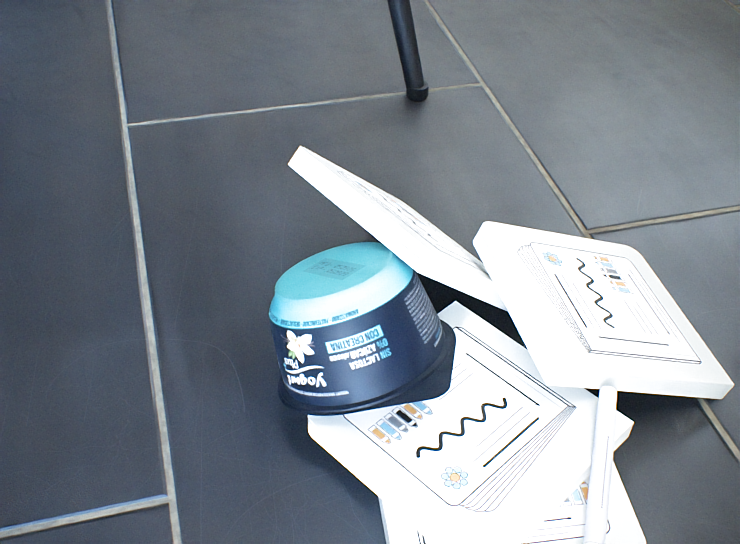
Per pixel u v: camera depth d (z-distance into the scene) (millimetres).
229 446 490
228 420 503
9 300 567
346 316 452
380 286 460
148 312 564
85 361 532
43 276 584
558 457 461
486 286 524
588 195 669
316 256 510
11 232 616
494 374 501
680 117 753
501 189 671
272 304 486
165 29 836
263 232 625
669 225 646
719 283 602
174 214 636
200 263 599
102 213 634
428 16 873
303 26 849
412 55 735
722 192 678
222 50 810
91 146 694
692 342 539
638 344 513
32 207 636
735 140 731
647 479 484
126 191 654
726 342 561
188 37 826
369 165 688
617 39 852
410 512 437
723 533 461
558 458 460
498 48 831
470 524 430
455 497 441
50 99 741
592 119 747
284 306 470
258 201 650
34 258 597
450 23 864
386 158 695
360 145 707
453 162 694
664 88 788
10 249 603
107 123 718
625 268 578
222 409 509
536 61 815
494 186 673
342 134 718
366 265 475
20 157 680
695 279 604
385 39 836
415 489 443
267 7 876
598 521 433
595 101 768
